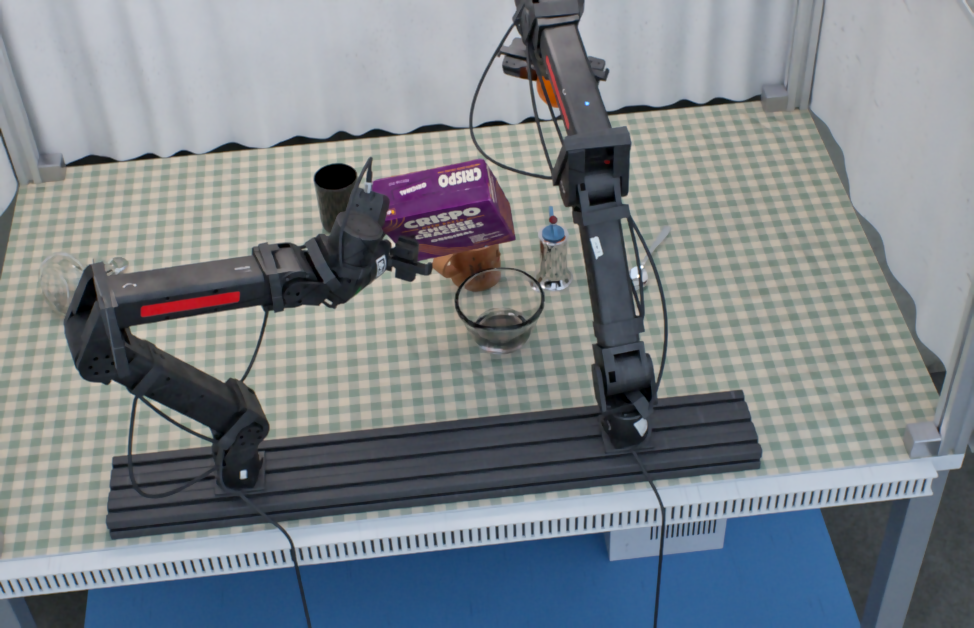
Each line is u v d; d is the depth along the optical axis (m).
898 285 3.131
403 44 2.496
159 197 2.512
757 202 2.443
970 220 1.975
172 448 2.092
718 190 2.470
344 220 1.774
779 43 2.583
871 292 2.273
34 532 1.990
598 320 1.940
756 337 2.211
